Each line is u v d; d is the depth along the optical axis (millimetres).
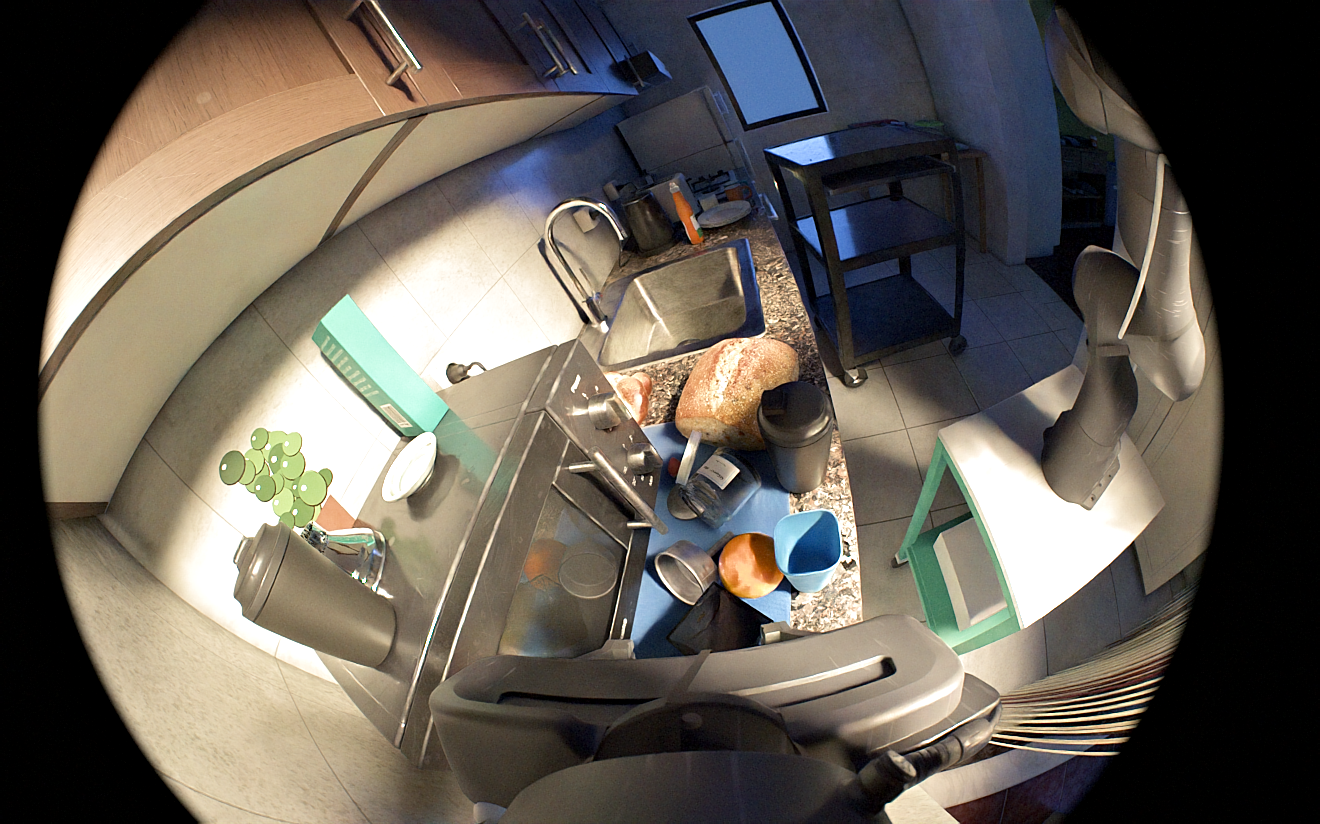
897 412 1330
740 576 335
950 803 281
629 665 131
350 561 267
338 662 224
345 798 87
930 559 751
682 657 134
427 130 323
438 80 262
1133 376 133
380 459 486
